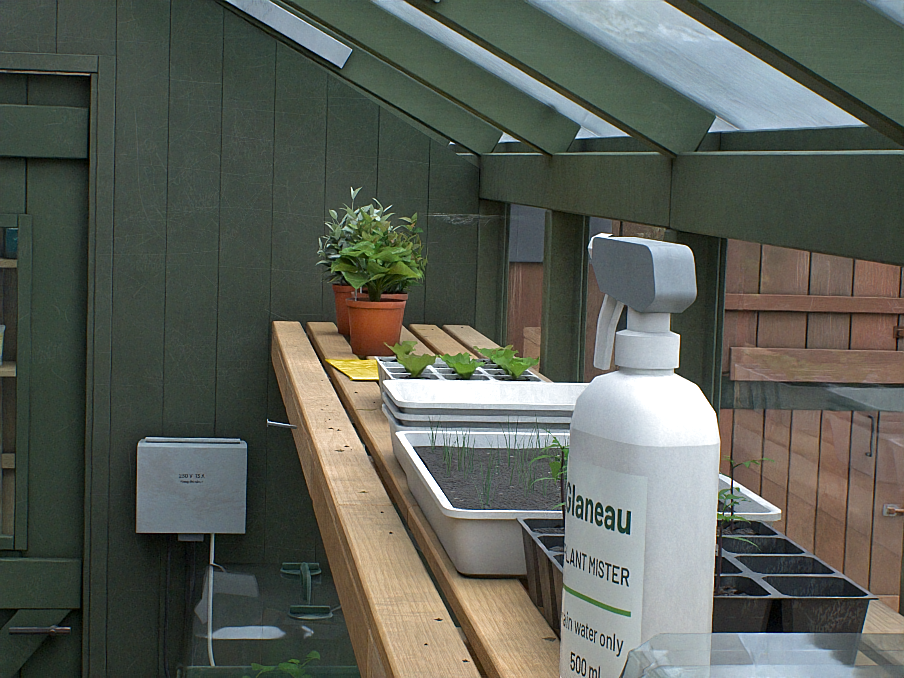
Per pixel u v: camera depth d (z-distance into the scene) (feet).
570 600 3.208
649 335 3.101
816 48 3.908
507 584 4.219
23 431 10.843
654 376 3.106
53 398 10.865
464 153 11.711
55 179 10.745
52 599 10.913
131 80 10.641
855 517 22.815
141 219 10.724
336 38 10.757
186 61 10.669
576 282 8.678
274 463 10.957
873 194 4.413
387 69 10.810
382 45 8.461
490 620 3.881
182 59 10.665
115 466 10.844
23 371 10.810
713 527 3.093
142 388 10.819
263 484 10.961
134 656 10.966
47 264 10.786
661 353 3.101
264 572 10.148
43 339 10.825
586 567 3.153
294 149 10.793
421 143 10.881
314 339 9.946
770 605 3.471
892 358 22.592
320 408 7.088
